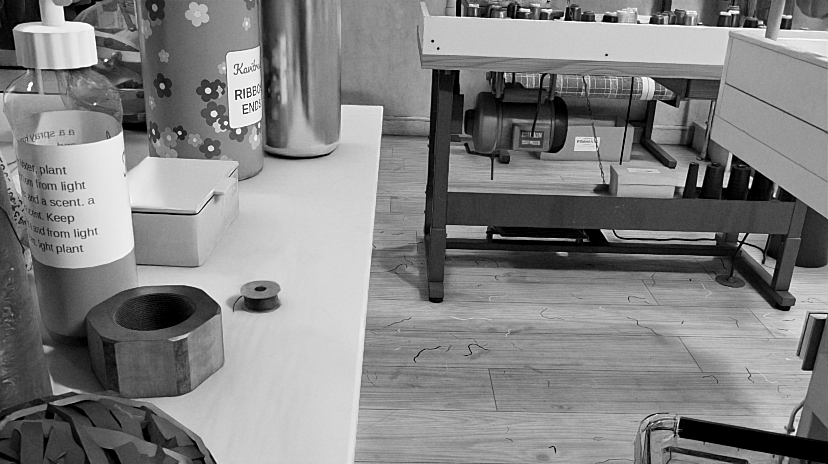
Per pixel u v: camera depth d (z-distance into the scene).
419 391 1.820
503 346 2.033
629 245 2.541
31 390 0.287
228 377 0.340
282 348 0.365
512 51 1.962
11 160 0.609
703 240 2.807
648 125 3.982
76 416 0.195
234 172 0.511
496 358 1.974
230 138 0.576
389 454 1.599
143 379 0.320
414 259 2.538
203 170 0.498
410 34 3.845
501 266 2.515
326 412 0.319
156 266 0.445
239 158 0.586
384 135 4.011
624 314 2.233
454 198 2.185
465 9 2.403
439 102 2.083
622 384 1.885
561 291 2.359
